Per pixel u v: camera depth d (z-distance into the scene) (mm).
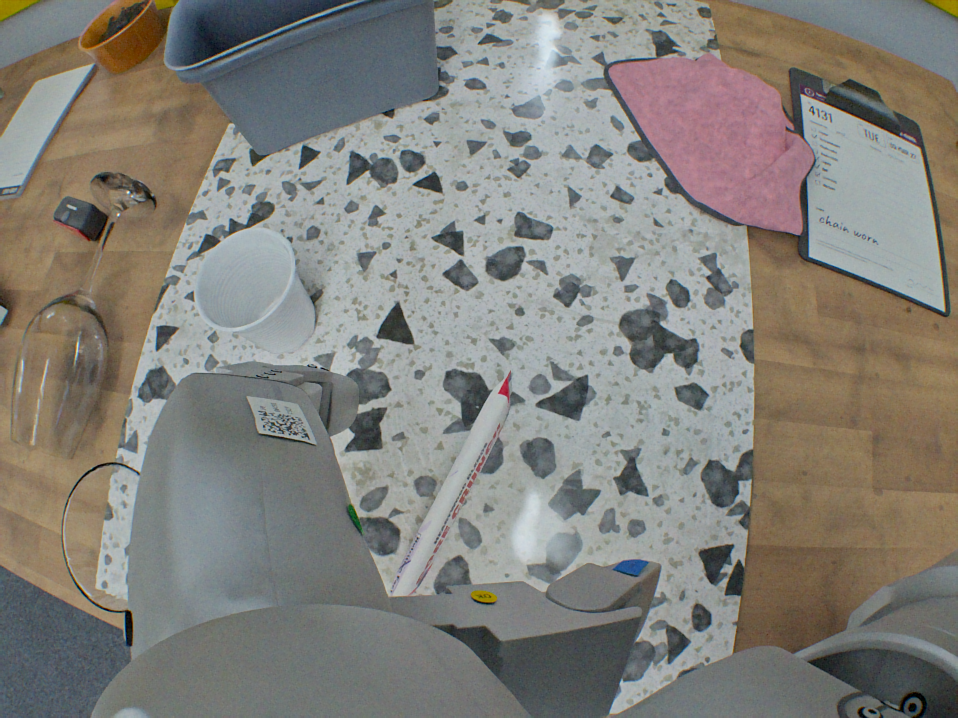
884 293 369
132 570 67
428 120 435
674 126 416
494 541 338
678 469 343
